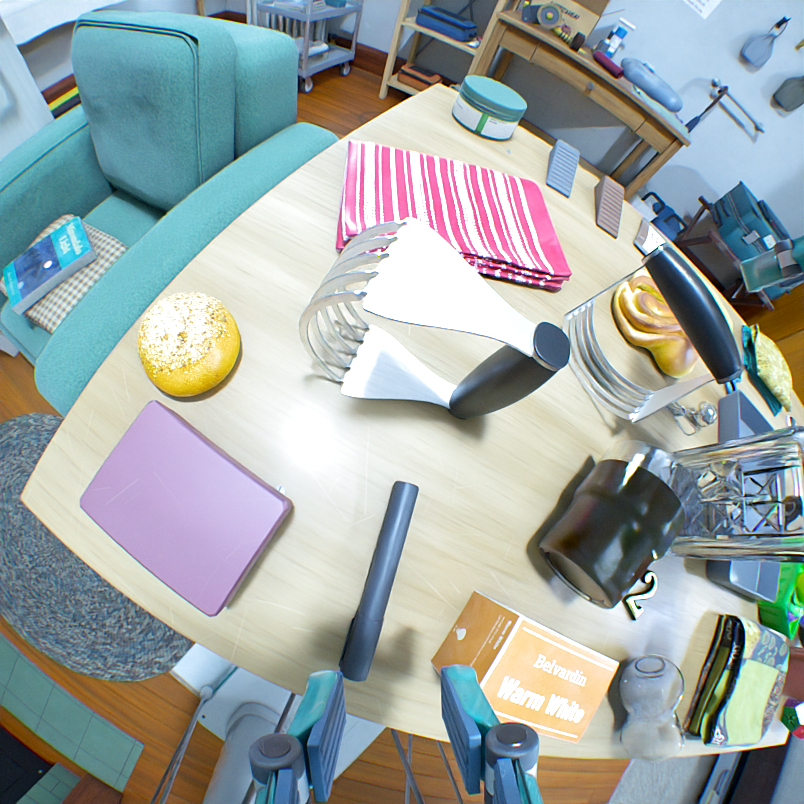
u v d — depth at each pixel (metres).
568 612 0.224
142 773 0.484
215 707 0.486
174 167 0.419
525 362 0.152
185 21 0.247
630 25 0.818
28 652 0.495
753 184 1.123
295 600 0.183
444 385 0.245
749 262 0.173
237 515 0.153
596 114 1.348
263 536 0.153
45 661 0.508
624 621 0.233
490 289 0.149
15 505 0.608
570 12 0.816
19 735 0.384
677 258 0.178
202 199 0.399
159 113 0.335
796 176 0.925
